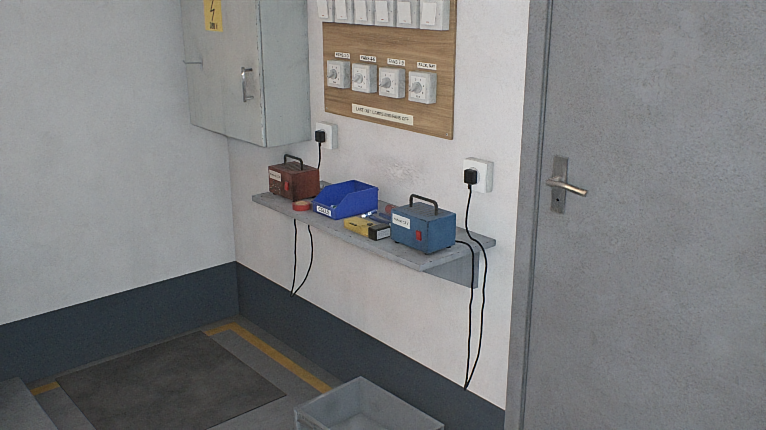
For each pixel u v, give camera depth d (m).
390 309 2.516
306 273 2.888
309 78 2.599
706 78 1.522
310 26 2.533
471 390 2.282
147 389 2.783
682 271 1.653
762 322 1.537
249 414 2.632
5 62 2.518
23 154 2.627
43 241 2.746
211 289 3.288
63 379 2.851
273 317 3.171
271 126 2.542
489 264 2.110
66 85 2.669
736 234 1.541
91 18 2.671
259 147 2.966
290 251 2.948
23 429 2.374
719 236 1.570
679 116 1.583
